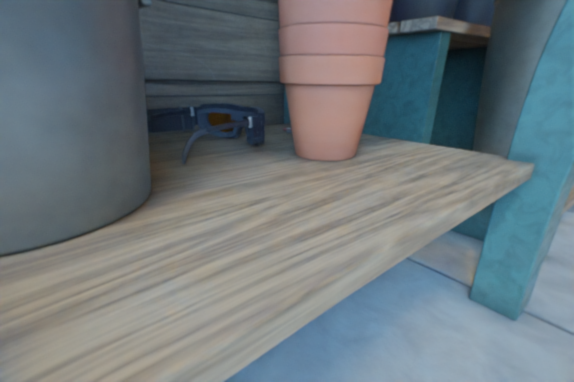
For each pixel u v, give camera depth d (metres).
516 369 0.389
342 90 0.355
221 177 0.327
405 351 0.402
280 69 0.383
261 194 0.283
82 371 0.116
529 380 0.378
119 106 0.208
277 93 0.716
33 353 0.124
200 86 0.594
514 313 0.456
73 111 0.181
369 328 0.436
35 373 0.117
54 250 0.190
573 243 0.682
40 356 0.123
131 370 0.115
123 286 0.159
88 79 0.184
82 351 0.123
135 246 0.195
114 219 0.222
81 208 0.199
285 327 0.151
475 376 0.375
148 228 0.217
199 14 0.560
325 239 0.206
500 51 0.617
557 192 0.391
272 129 0.628
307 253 0.189
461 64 1.081
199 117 0.514
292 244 0.199
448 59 1.107
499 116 0.638
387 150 0.463
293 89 0.376
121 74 0.206
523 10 0.576
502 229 0.441
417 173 0.354
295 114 0.390
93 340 0.128
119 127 0.211
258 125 0.426
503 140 0.644
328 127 0.375
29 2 0.159
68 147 0.184
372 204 0.265
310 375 0.367
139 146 0.237
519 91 0.603
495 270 0.460
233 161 0.389
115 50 0.198
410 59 0.702
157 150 0.432
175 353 0.122
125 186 0.226
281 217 0.237
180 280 0.163
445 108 1.148
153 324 0.135
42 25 0.163
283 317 0.147
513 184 0.362
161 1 0.517
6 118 0.163
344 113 0.369
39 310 0.144
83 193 0.198
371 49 0.344
